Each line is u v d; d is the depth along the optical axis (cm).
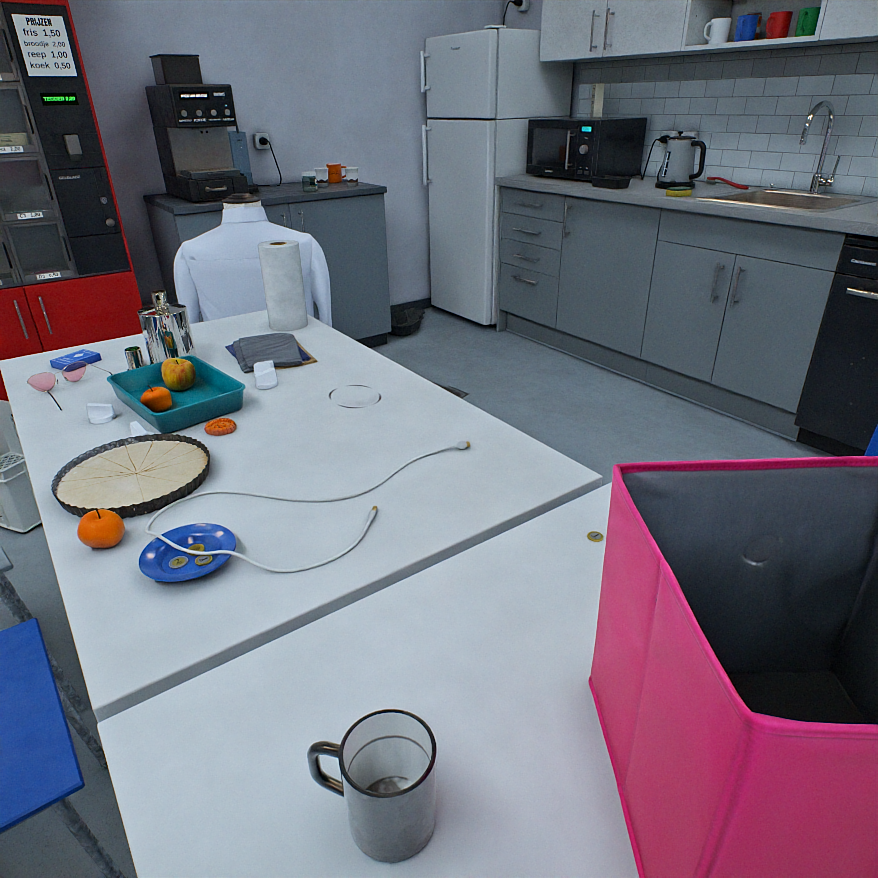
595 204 312.7
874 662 62.6
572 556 90.0
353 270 348.8
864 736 33.6
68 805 93.0
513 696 69.2
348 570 88.2
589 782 60.4
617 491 55.8
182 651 75.7
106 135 305.6
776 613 65.8
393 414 131.4
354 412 132.6
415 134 397.3
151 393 130.7
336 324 355.3
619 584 56.9
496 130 353.1
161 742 65.0
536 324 381.5
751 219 248.6
